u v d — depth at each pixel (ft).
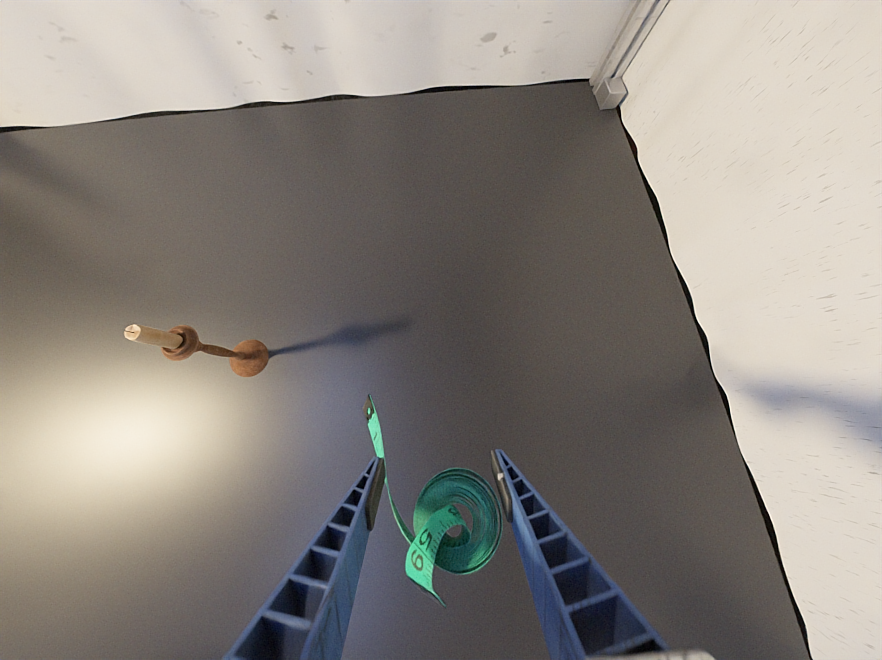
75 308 1.495
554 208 1.764
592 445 1.459
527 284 1.642
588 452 1.450
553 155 1.854
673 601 1.317
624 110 1.927
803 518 1.279
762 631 1.303
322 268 1.607
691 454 1.470
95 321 1.485
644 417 1.502
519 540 0.336
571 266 1.680
